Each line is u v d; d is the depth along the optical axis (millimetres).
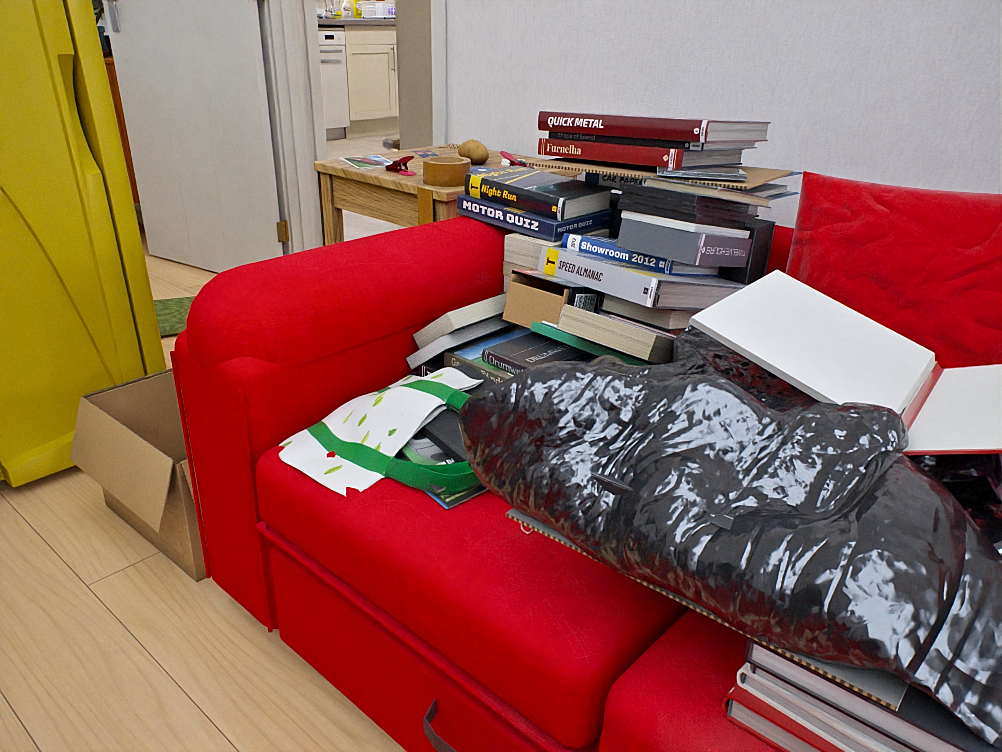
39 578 1509
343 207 1933
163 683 1283
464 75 2187
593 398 752
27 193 1593
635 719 732
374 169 1855
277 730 1203
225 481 1229
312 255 1240
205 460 1258
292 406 1174
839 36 1520
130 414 1703
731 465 722
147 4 2887
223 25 2721
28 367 1711
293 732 1200
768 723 685
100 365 1821
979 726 575
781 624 626
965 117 1422
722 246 1220
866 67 1504
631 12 1794
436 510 990
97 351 1803
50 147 1598
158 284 3087
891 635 579
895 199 1157
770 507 699
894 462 702
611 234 1492
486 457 787
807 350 860
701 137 1263
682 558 662
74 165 1627
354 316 1213
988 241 1081
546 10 1945
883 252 1144
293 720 1220
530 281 1313
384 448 1085
